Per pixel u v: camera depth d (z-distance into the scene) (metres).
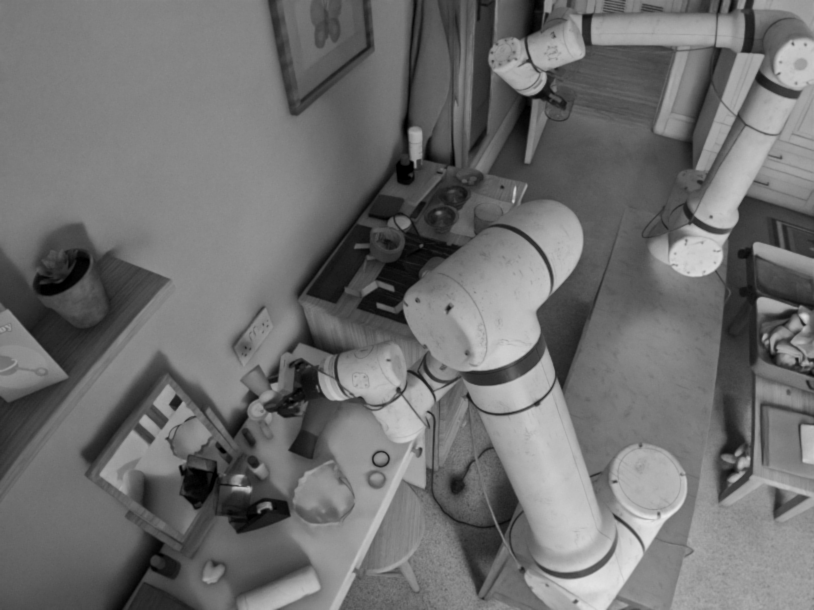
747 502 1.795
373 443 1.290
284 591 0.995
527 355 0.583
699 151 3.061
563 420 0.646
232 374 1.272
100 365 0.653
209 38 0.861
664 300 1.520
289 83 1.108
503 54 1.204
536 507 0.703
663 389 1.312
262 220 1.207
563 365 2.296
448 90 1.729
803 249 2.732
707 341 1.407
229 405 1.296
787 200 2.906
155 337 0.972
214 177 1.003
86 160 0.708
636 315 1.486
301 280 1.474
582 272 2.680
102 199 0.761
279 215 1.269
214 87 0.919
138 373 0.950
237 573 1.075
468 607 1.640
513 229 0.593
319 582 1.039
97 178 0.739
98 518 0.921
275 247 1.295
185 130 0.887
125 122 0.755
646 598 0.966
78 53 0.630
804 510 1.591
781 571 1.593
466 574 1.718
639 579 0.995
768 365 1.619
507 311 0.550
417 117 1.778
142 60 0.743
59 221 0.695
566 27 1.107
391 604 1.658
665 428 1.235
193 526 1.133
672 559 1.016
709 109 3.002
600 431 1.244
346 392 1.038
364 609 1.649
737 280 2.593
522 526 1.099
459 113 2.424
